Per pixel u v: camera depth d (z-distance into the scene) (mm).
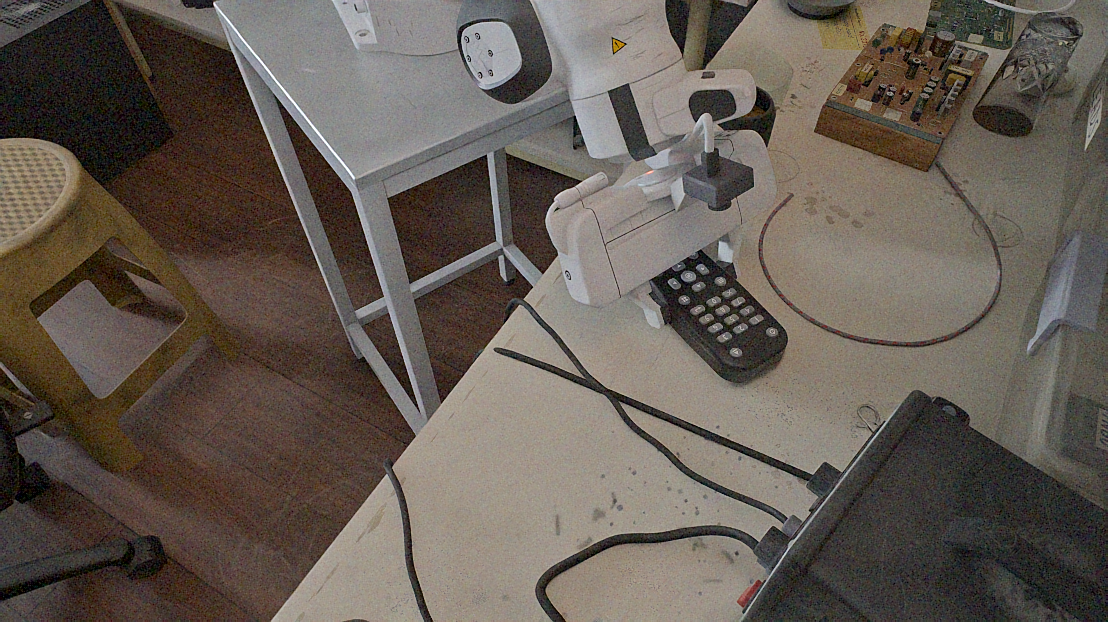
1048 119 769
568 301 618
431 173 737
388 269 790
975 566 320
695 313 570
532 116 770
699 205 565
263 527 1274
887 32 815
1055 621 305
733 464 519
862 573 319
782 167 725
